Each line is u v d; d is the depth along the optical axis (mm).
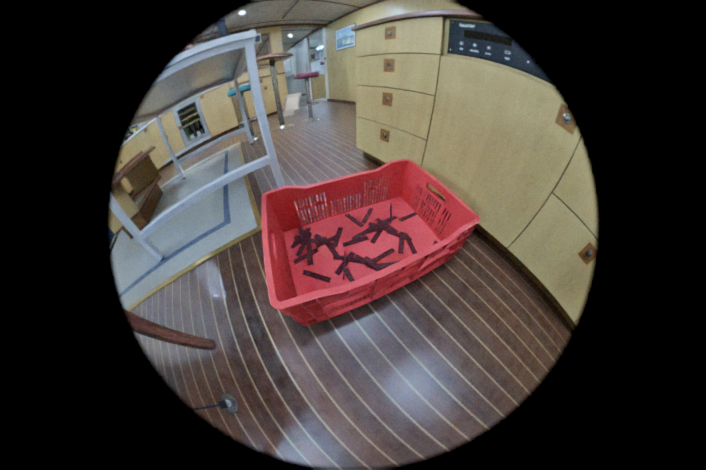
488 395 226
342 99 3107
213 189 604
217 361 312
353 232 653
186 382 218
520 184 377
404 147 755
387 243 615
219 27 323
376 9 1173
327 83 3175
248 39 299
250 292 493
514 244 468
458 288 492
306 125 1825
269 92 2358
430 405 255
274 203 549
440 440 164
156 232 671
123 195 437
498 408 180
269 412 238
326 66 2839
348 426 231
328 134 1507
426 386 297
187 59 204
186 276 503
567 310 253
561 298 287
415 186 669
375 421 240
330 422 239
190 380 230
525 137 295
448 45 312
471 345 355
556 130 193
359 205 779
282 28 1778
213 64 404
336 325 437
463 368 312
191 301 434
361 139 993
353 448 179
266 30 1533
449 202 519
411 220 692
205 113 1722
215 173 1120
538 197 331
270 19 1250
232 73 777
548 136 225
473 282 500
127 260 482
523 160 335
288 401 273
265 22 1298
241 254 598
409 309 462
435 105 507
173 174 1357
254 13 893
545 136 234
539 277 384
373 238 629
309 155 1174
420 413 242
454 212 510
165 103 532
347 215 716
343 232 654
